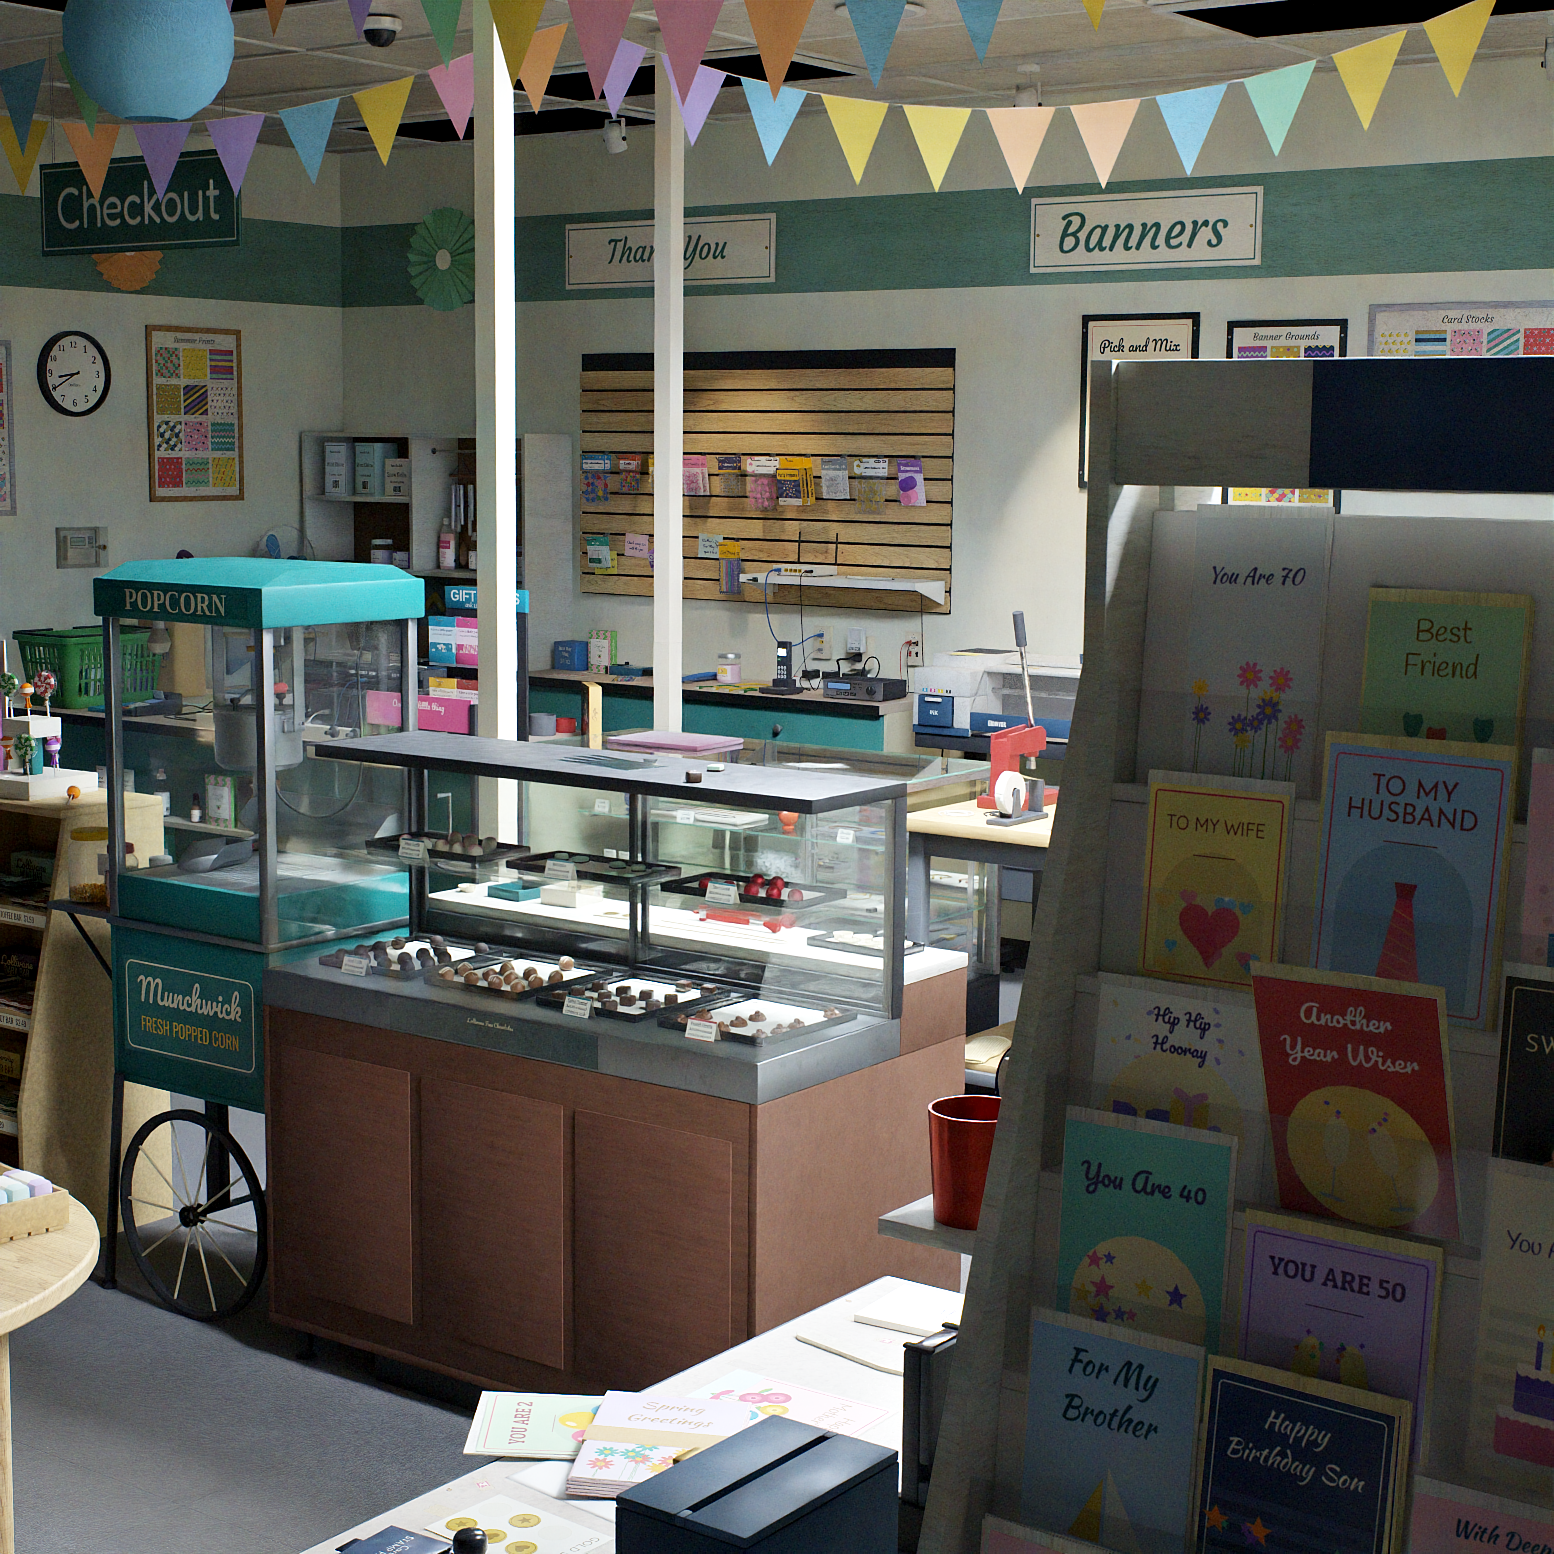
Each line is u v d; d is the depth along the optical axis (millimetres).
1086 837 1799
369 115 6585
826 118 8675
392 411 10052
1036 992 1770
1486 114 7313
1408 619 1712
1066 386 8229
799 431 8855
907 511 8622
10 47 7361
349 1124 4672
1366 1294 1631
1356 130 7551
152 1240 5601
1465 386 1624
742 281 8945
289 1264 4814
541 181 9465
